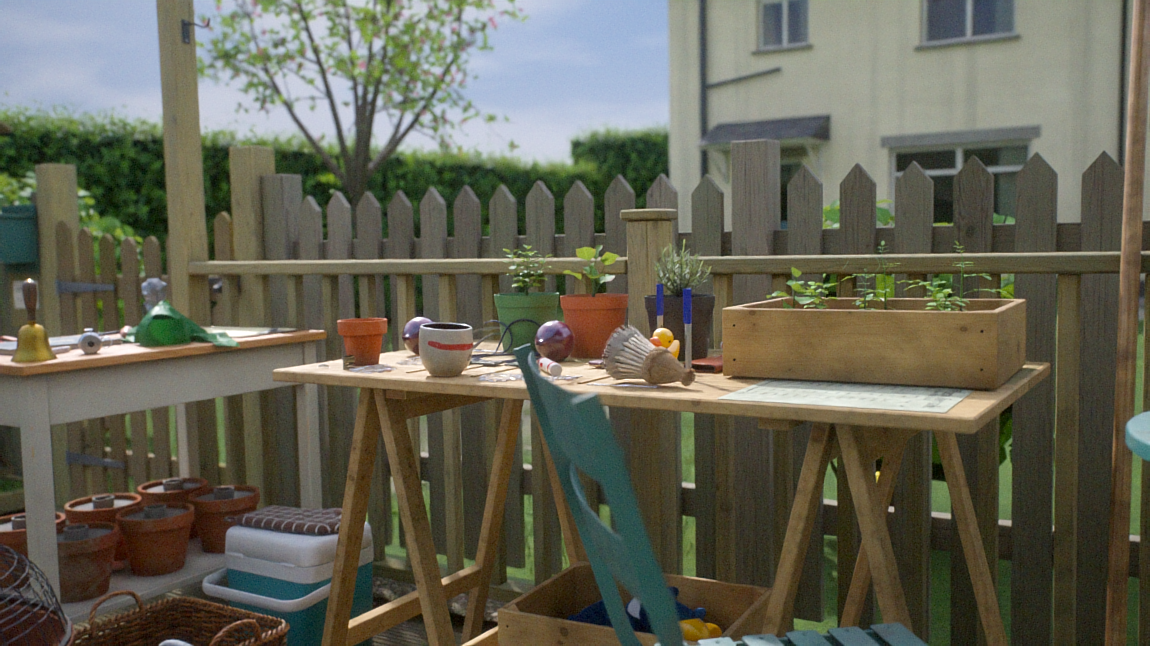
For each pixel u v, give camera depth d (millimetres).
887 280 2799
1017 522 2174
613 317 1944
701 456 2543
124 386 2252
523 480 2859
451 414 2549
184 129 2971
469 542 2948
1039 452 2140
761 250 2401
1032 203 2110
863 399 1390
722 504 2184
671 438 2271
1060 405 1828
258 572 2337
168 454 3548
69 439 3830
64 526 2390
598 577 1226
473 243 2856
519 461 2840
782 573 1444
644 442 2246
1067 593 1847
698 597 1944
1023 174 2114
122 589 2369
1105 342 2060
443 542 2998
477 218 2852
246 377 2529
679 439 2583
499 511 2304
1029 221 2115
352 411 3145
